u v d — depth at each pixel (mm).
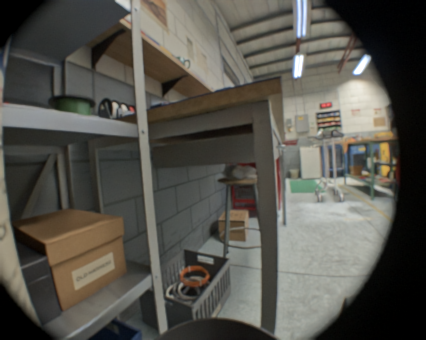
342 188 3322
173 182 1299
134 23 432
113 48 795
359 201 2355
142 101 448
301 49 4023
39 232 354
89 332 281
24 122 232
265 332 319
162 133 539
